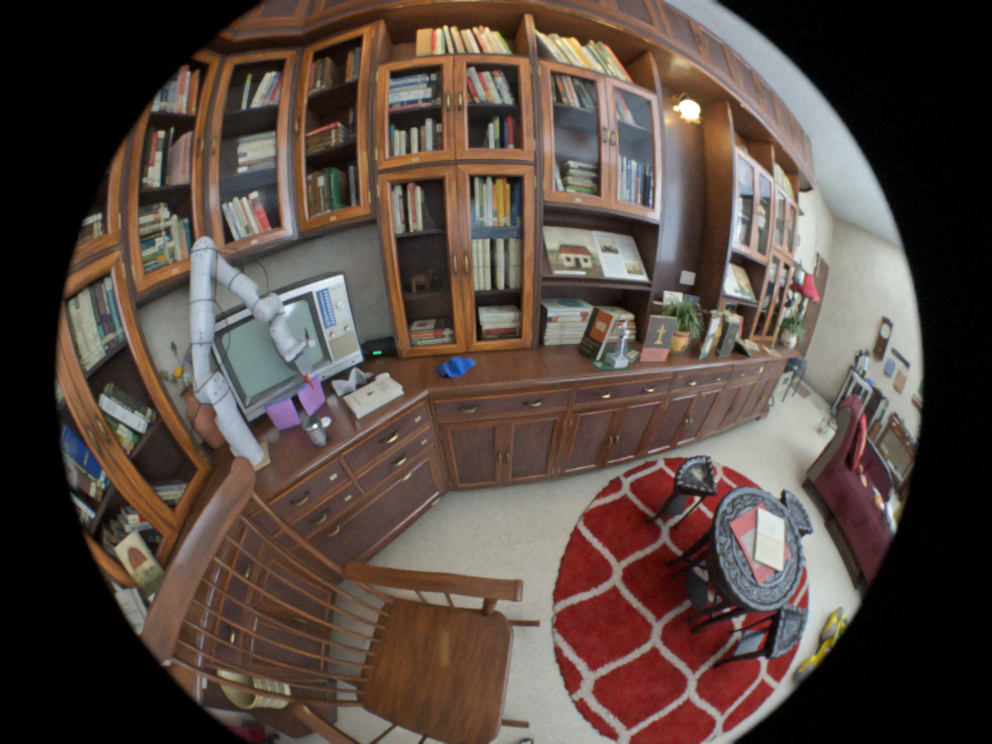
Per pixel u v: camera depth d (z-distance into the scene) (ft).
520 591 1.570
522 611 2.792
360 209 2.593
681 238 3.879
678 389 3.877
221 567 0.913
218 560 0.733
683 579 2.633
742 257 3.962
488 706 1.000
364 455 2.721
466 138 2.280
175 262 1.081
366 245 3.573
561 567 3.355
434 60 1.507
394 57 1.688
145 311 0.981
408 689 1.127
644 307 3.894
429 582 1.630
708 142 2.458
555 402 3.624
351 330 3.247
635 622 2.275
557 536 3.888
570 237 3.598
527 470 4.472
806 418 4.918
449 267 3.203
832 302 4.311
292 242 2.712
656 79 1.517
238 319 1.912
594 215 3.564
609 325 3.354
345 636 2.153
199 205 1.166
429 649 1.568
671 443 4.792
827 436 3.718
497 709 0.965
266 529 1.741
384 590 2.997
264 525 1.721
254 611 0.756
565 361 3.625
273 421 2.301
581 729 0.913
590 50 1.414
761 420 5.513
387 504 3.301
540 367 3.493
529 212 2.900
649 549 3.315
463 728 0.761
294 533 1.434
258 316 1.748
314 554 1.520
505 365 3.563
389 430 2.943
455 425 3.639
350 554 2.892
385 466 3.047
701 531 3.292
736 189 2.486
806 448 3.842
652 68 1.386
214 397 1.389
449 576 1.679
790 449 4.116
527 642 2.344
